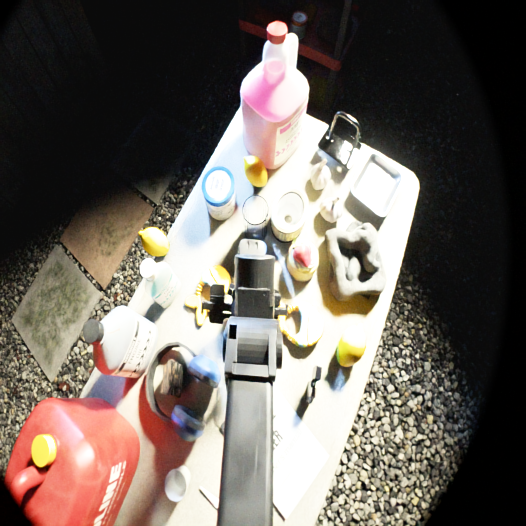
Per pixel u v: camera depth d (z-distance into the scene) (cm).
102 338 43.5
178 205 164.1
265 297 34.6
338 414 54.5
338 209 64.9
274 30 52.8
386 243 65.1
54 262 160.3
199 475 53.7
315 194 71.6
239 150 79.0
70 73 171.6
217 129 179.6
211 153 173.9
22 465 37.6
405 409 115.2
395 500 103.2
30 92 152.0
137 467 55.2
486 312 122.4
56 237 167.1
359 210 68.7
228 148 79.7
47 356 141.3
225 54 204.5
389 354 123.5
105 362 46.2
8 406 135.4
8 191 163.2
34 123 162.7
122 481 48.5
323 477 51.0
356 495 106.3
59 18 148.1
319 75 167.3
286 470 51.8
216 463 54.1
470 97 168.9
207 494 51.9
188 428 50.3
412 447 109.3
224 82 195.4
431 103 169.7
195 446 55.6
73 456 38.2
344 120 171.8
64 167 184.7
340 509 105.6
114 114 197.1
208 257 69.2
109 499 44.5
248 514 20.4
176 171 171.2
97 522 42.1
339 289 59.5
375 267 58.6
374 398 118.9
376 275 59.2
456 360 119.9
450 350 120.2
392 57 187.1
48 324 147.5
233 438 24.0
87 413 47.7
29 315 150.6
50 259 161.3
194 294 66.5
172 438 56.6
